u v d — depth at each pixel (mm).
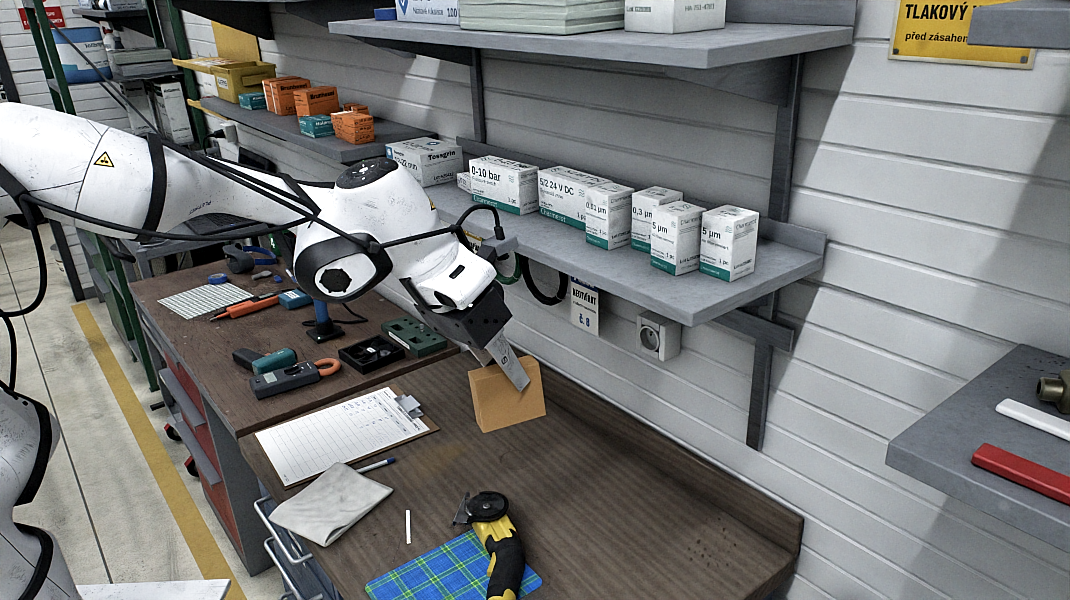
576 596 1091
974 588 935
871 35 836
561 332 1508
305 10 1481
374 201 796
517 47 922
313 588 1403
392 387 1656
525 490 1316
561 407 1558
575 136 1296
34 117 707
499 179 1165
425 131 1691
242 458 2210
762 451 1158
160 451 3016
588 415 1486
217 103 2205
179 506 2694
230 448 2176
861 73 858
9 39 3903
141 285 2339
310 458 1423
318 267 811
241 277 2366
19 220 751
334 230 794
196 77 3157
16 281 4839
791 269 914
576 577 1124
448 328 931
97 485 2828
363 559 1178
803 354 1041
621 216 992
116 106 4301
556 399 1565
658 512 1249
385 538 1219
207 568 2404
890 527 1009
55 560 906
